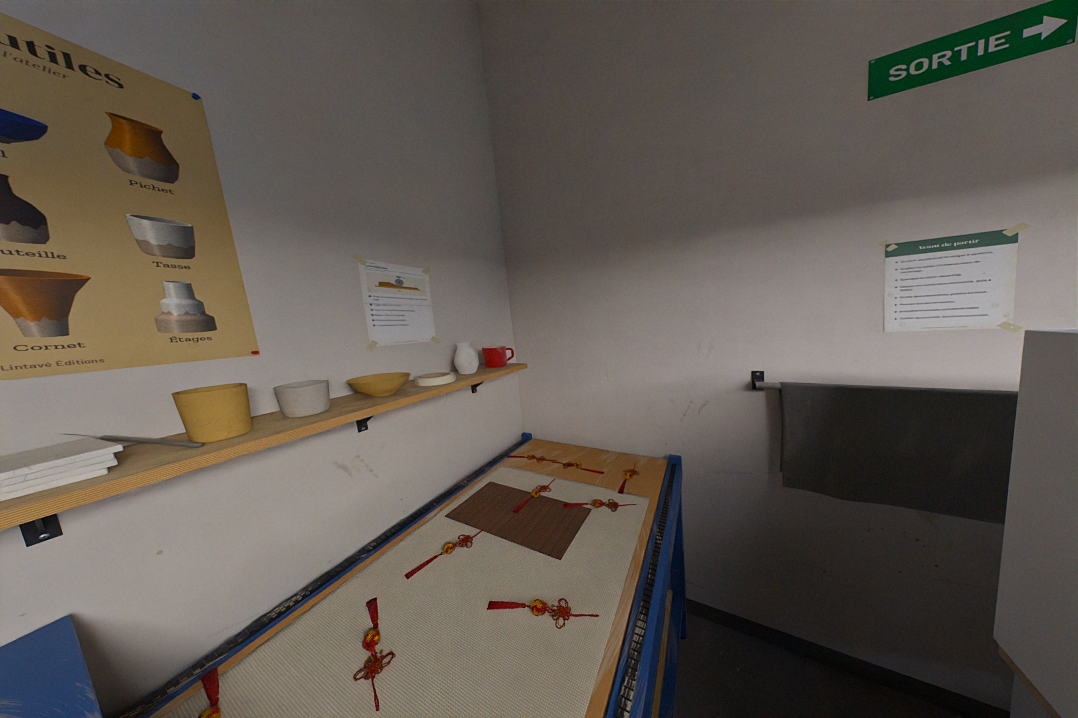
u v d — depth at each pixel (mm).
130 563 436
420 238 898
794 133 798
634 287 1049
